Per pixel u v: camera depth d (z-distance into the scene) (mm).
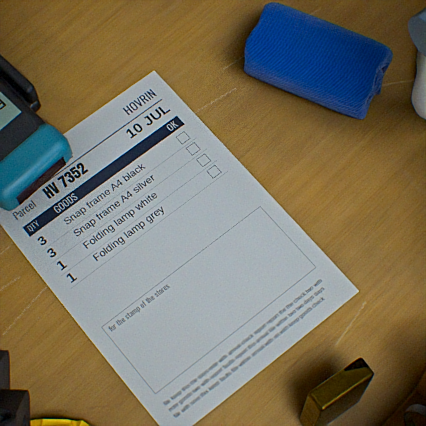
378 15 712
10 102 652
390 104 682
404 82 689
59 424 581
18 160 633
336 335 618
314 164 666
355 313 623
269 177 663
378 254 638
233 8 719
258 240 645
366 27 708
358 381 549
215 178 664
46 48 712
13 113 649
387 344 614
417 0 717
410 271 633
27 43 714
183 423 598
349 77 632
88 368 615
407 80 689
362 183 659
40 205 661
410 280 630
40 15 724
